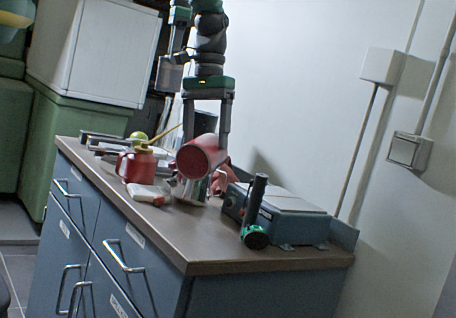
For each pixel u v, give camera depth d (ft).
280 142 4.503
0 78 9.888
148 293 3.074
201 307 2.847
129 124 16.060
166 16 48.497
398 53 3.440
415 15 3.459
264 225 3.346
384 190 3.518
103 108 8.697
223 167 4.221
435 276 3.132
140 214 3.221
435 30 3.317
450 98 3.176
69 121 8.464
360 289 3.598
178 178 3.752
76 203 4.376
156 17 8.688
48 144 8.415
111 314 3.501
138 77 8.830
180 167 3.156
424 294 3.181
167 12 48.432
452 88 3.172
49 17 9.310
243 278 2.978
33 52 10.104
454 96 3.155
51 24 9.129
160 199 3.458
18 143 9.625
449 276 3.043
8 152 9.567
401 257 3.347
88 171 4.097
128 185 3.691
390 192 3.475
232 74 5.262
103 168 4.168
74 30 7.936
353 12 3.939
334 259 3.401
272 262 3.038
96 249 3.868
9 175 9.709
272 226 3.277
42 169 8.527
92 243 3.952
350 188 3.774
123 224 3.495
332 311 3.635
